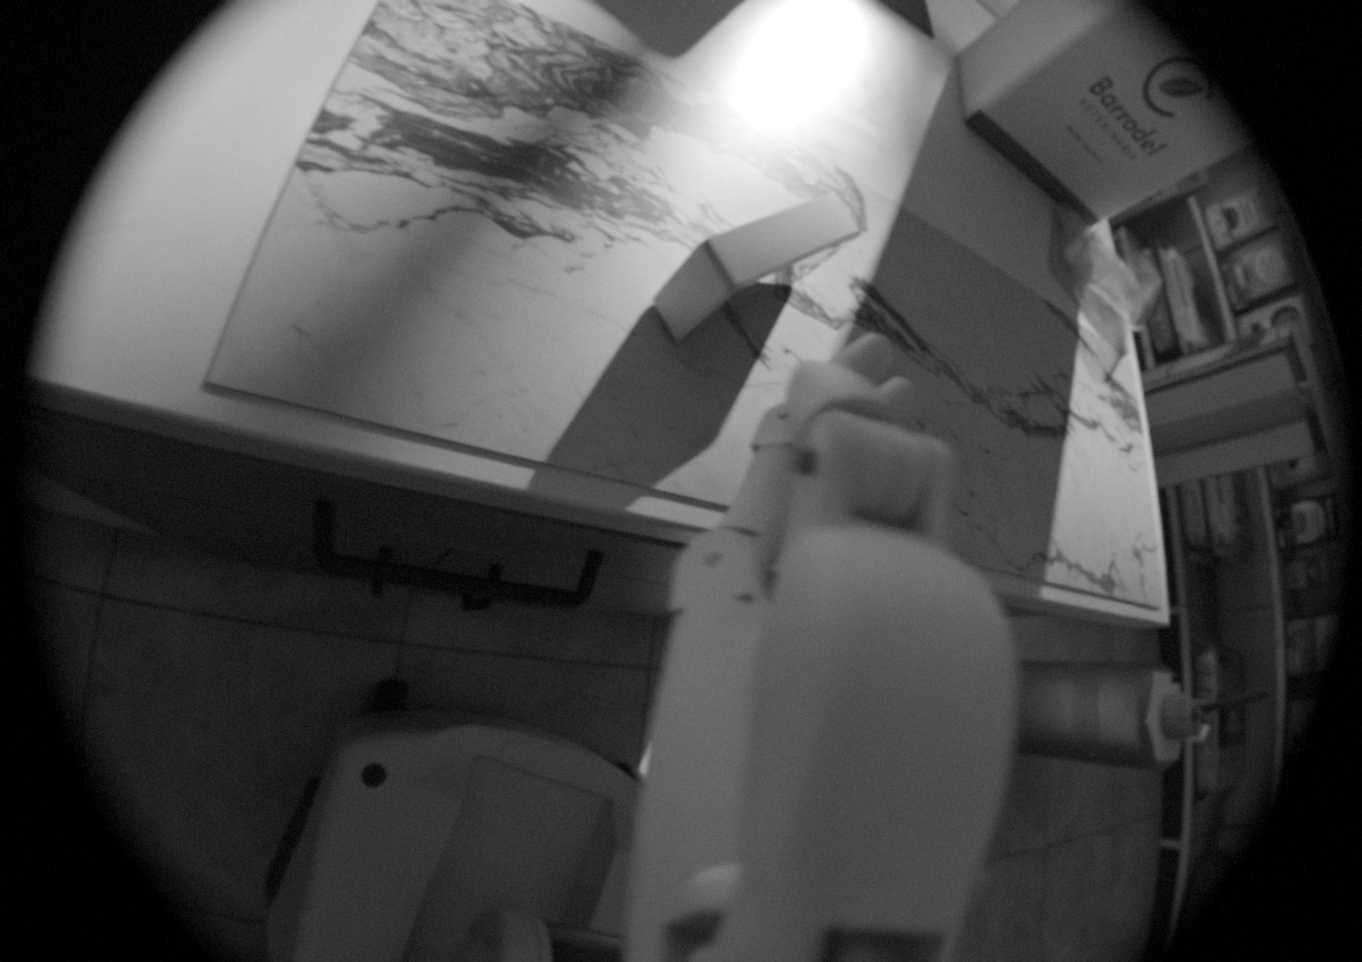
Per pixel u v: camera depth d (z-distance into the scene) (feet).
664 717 0.304
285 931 2.031
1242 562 7.869
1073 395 1.695
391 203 0.838
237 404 0.698
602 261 0.994
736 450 1.046
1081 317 1.860
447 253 0.866
